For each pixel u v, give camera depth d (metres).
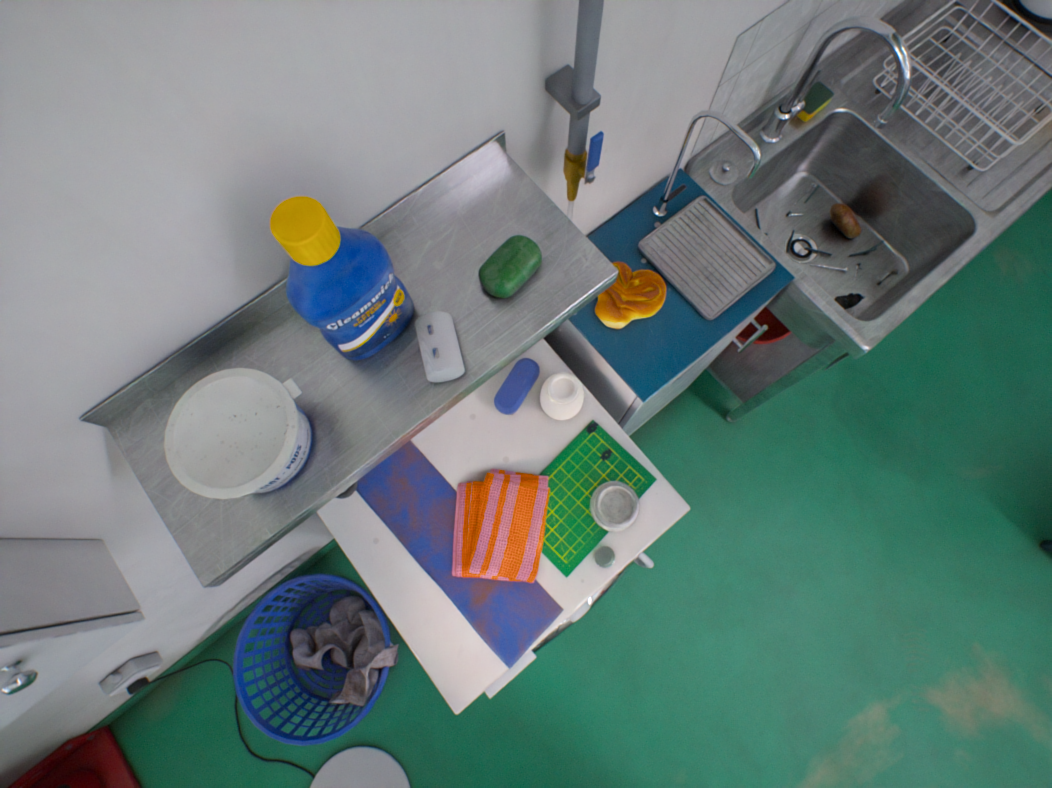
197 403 0.602
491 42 0.605
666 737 1.761
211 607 1.551
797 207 1.556
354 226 0.694
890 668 1.809
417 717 1.784
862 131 1.388
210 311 0.643
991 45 1.429
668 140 1.119
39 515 0.728
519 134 0.771
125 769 1.734
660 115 1.009
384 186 0.673
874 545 1.915
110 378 0.622
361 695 1.648
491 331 0.700
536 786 1.728
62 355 0.554
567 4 0.636
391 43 0.524
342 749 1.761
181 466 0.582
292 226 0.472
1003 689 1.788
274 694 1.806
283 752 1.760
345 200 0.647
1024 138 1.266
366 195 0.664
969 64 1.314
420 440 1.170
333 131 0.559
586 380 1.383
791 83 1.333
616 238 1.218
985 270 2.196
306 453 0.646
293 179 0.573
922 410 2.043
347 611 1.816
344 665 1.763
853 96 1.396
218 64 0.436
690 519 1.945
